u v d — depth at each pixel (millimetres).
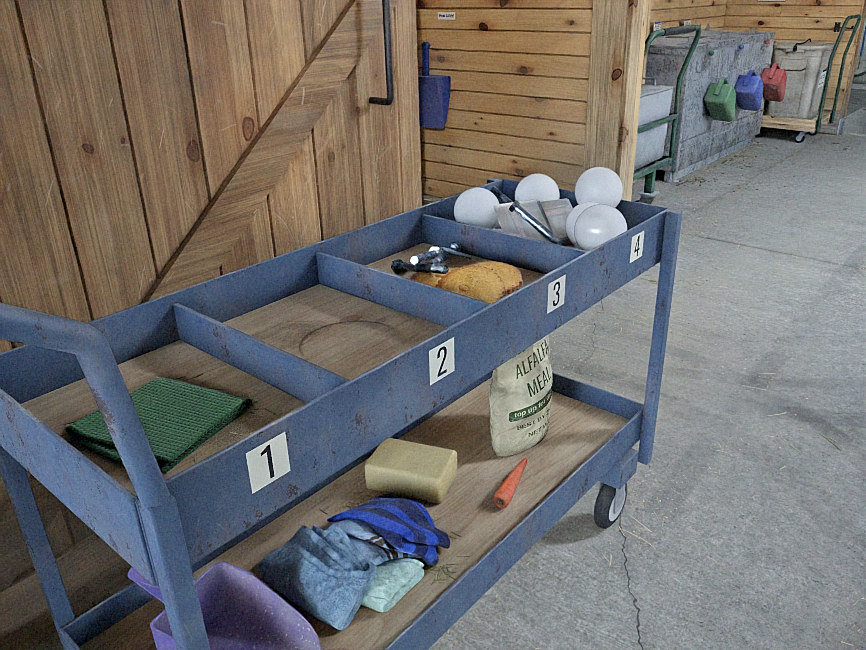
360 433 845
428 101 3275
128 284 1322
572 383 1702
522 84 3018
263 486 745
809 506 1695
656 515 1682
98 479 671
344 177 1666
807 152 5154
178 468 794
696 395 2163
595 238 1266
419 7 3225
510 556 1249
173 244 1372
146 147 1280
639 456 1620
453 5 3104
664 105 3367
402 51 1702
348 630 1110
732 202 4025
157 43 1245
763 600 1440
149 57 1241
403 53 1707
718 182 4428
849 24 5390
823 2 5451
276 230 1554
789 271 3060
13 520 1249
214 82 1349
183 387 928
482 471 1469
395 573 1168
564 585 1492
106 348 547
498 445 1493
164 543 635
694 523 1653
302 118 1507
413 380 898
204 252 1409
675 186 4360
